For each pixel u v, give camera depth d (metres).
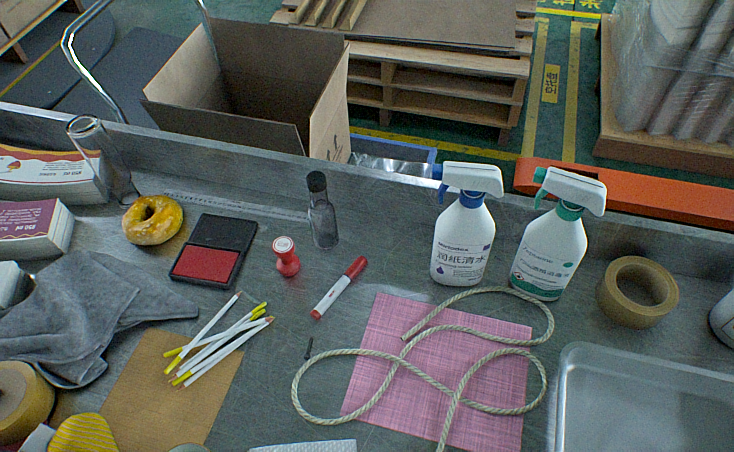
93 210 0.951
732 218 1.787
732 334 0.732
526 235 0.723
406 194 0.858
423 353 0.758
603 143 2.042
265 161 0.891
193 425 0.701
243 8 2.906
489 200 0.813
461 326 0.774
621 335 0.768
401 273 0.847
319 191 0.758
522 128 2.225
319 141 1.476
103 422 0.703
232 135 1.394
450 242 0.732
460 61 1.922
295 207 0.941
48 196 0.939
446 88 2.020
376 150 1.894
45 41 2.614
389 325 0.787
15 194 0.947
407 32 2.001
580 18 2.744
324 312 0.800
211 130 1.399
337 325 0.792
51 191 0.928
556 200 1.970
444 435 0.678
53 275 0.817
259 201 0.953
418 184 0.833
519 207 0.807
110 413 0.714
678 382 0.705
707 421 0.686
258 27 1.570
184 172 0.986
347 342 0.774
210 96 1.692
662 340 0.762
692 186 1.882
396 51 1.973
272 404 0.720
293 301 0.820
